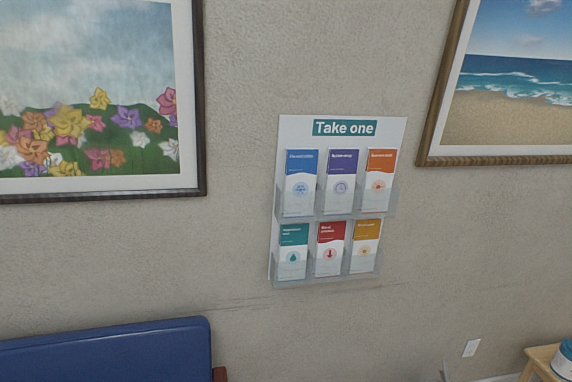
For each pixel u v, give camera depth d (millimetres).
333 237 1233
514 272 1621
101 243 1067
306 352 1523
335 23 943
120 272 1128
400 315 1563
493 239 1484
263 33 912
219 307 1292
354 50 988
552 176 1399
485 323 1750
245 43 913
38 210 978
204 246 1159
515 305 1741
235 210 1127
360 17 952
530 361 1845
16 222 979
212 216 1117
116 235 1067
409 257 1412
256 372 1503
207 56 905
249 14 885
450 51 1035
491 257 1534
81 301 1142
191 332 1184
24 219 980
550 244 1590
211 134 999
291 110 1023
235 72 939
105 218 1035
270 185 1117
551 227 1539
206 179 1056
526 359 2005
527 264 1617
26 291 1080
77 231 1032
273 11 895
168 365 1199
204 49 896
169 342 1172
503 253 1541
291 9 902
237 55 921
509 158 1279
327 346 1538
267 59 944
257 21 896
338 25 948
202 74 906
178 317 1267
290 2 895
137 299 1190
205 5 853
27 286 1073
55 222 1005
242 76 948
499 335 1829
